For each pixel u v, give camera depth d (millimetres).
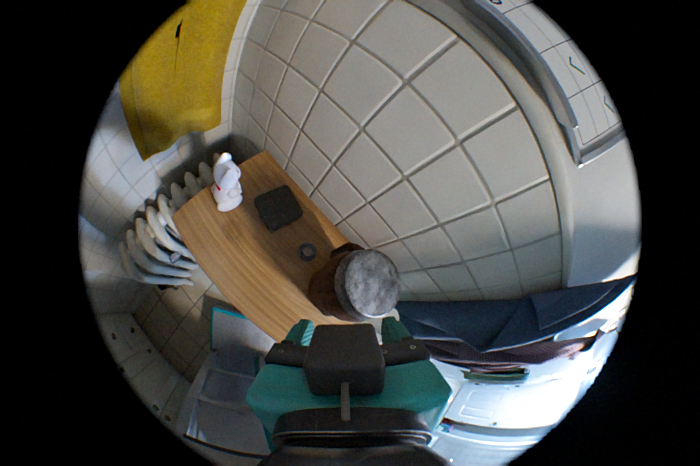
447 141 199
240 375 416
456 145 195
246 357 617
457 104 158
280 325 298
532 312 206
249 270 302
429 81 156
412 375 58
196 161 427
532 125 108
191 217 252
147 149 145
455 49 106
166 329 427
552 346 188
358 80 199
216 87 207
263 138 408
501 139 151
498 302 290
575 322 97
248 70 258
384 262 279
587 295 85
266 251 335
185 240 233
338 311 243
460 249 300
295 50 191
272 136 382
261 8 106
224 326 621
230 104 370
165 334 405
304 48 183
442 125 188
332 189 393
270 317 293
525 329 206
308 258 378
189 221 247
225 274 270
